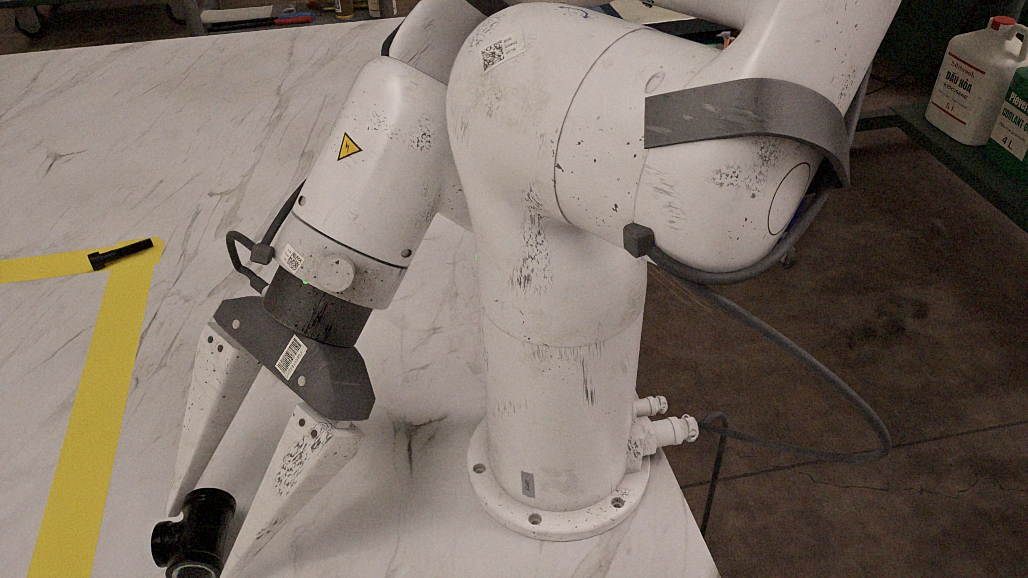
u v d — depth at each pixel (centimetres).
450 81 37.9
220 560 48.0
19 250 76.3
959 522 136.0
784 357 167.4
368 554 50.5
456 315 68.1
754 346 170.1
